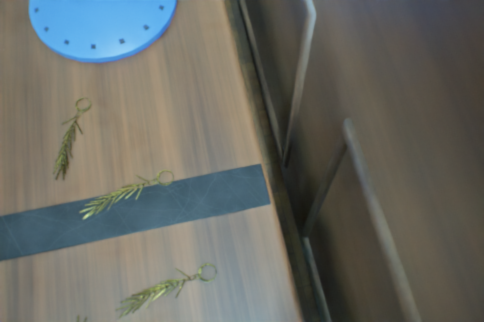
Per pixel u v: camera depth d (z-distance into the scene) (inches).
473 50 5.13
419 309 8.24
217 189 14.41
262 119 36.76
